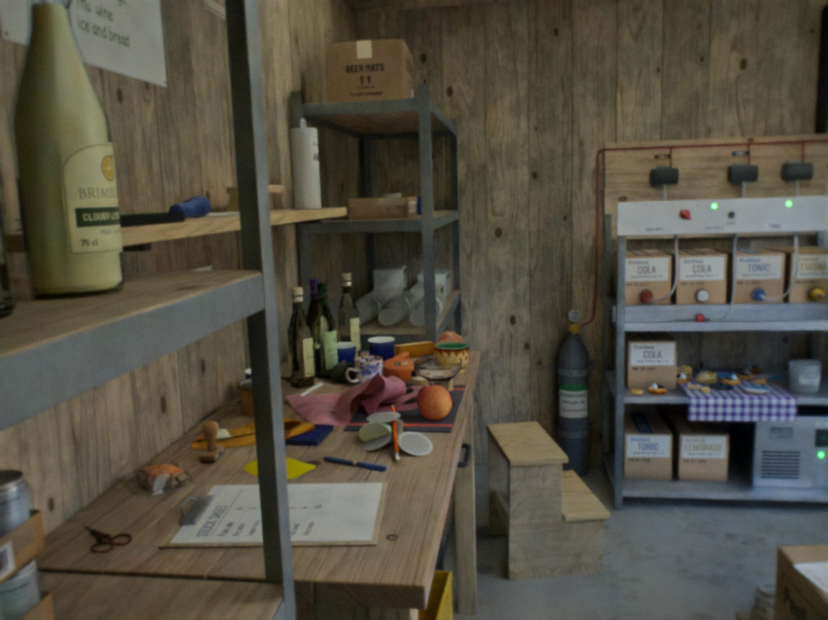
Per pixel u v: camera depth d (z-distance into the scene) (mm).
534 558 2531
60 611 821
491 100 3342
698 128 3233
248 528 1091
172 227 1128
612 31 3220
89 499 1241
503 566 2637
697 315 2944
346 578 948
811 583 1652
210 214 1561
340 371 1929
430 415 1565
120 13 1351
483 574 2586
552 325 3469
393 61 2351
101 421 1279
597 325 3438
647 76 3229
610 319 3425
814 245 3242
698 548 2720
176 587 864
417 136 3364
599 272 3397
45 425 1128
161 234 1093
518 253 3437
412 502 1175
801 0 3092
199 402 1672
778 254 2950
